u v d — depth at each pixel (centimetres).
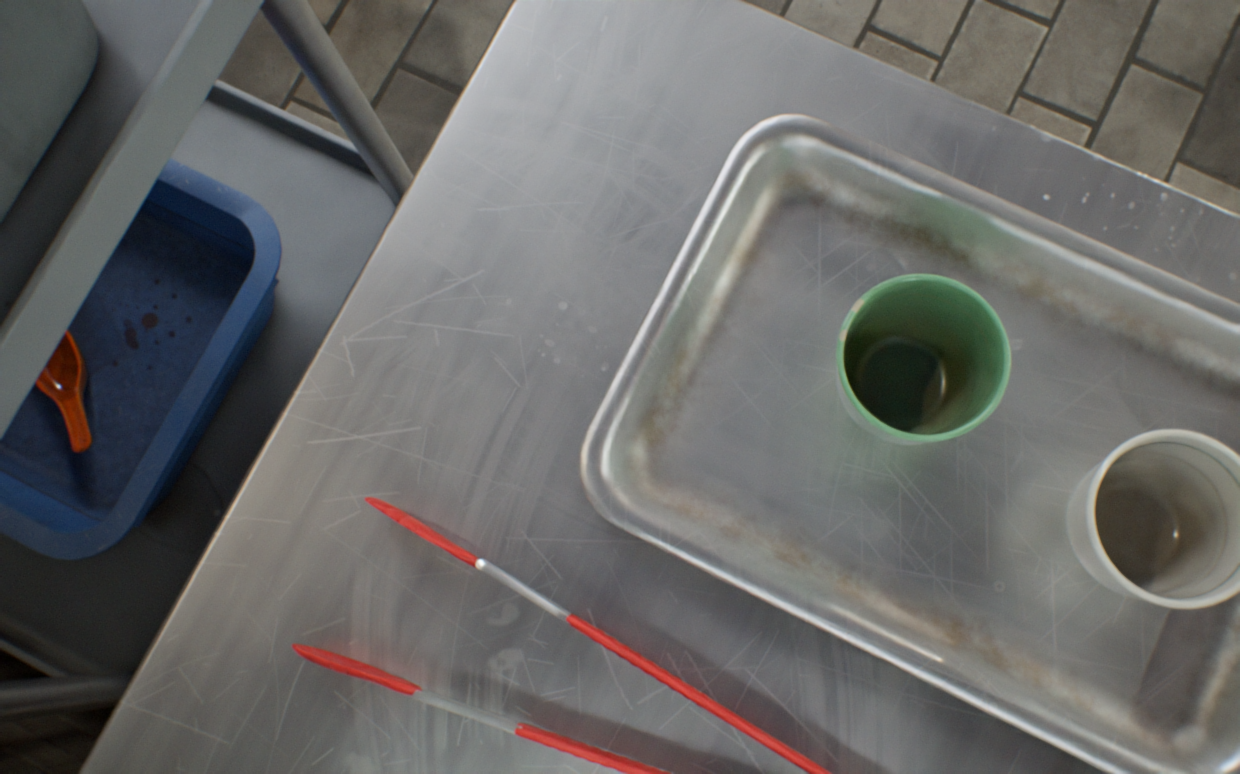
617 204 52.1
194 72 57.1
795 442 49.7
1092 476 44.0
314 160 93.9
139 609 87.6
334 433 50.7
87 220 54.5
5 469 86.3
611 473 48.0
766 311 50.9
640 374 48.5
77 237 54.4
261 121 94.7
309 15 65.4
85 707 78.7
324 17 151.6
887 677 47.8
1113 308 49.6
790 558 48.5
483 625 48.9
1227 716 46.0
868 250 51.2
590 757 45.4
